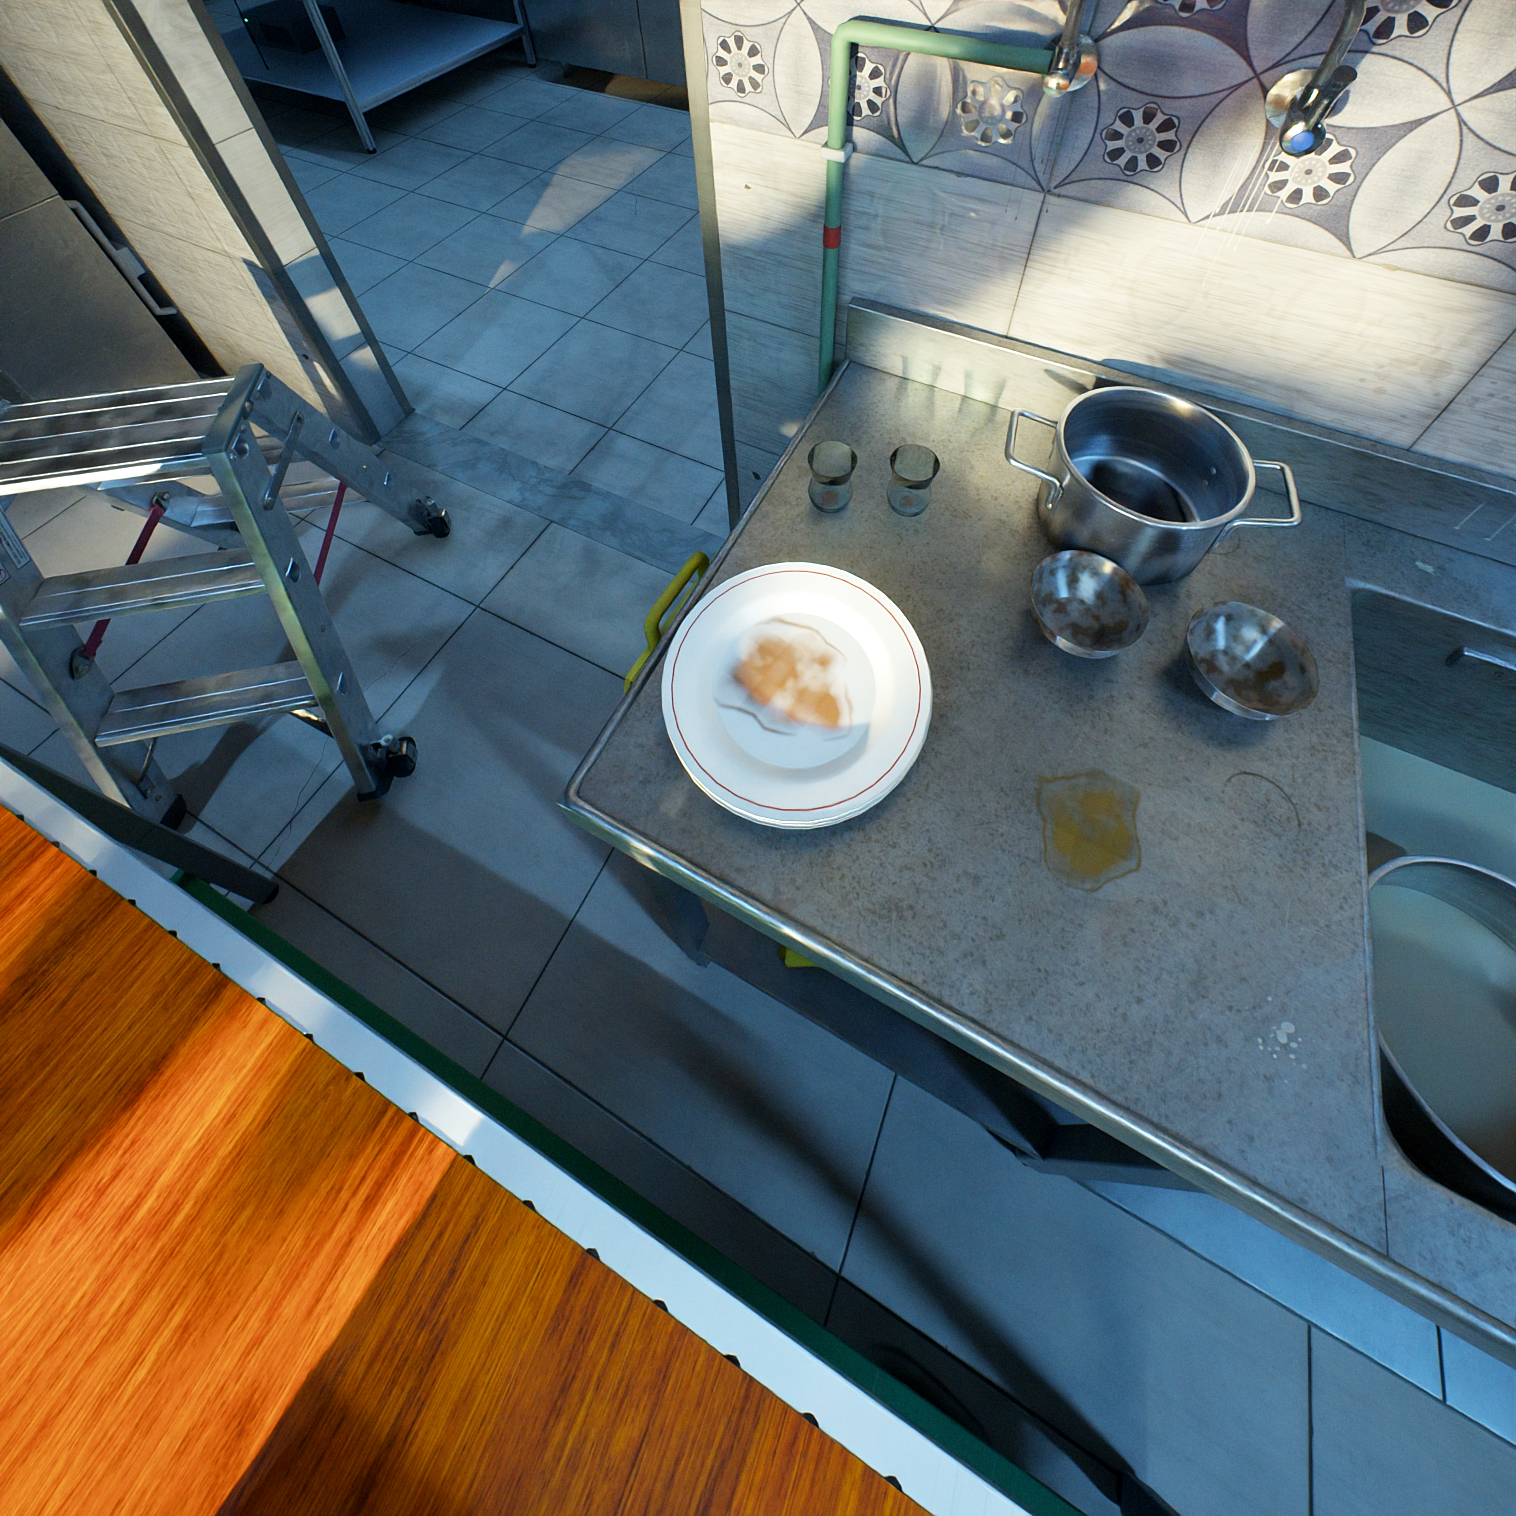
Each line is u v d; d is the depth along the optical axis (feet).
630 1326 1.497
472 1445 1.396
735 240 3.438
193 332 7.233
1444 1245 1.538
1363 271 2.373
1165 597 2.610
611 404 7.475
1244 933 1.916
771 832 2.078
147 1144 1.678
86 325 6.226
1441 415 2.560
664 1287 1.535
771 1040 4.016
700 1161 3.689
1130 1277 3.428
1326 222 2.327
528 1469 1.378
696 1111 3.817
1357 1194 1.589
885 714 2.213
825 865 2.022
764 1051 3.984
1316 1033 1.776
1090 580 2.595
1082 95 2.395
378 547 6.252
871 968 1.848
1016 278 2.931
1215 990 1.833
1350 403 2.672
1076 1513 2.561
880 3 2.481
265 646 5.618
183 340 7.501
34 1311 1.508
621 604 5.880
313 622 4.254
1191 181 2.421
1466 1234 1.549
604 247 9.497
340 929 4.361
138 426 3.836
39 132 5.851
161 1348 1.475
